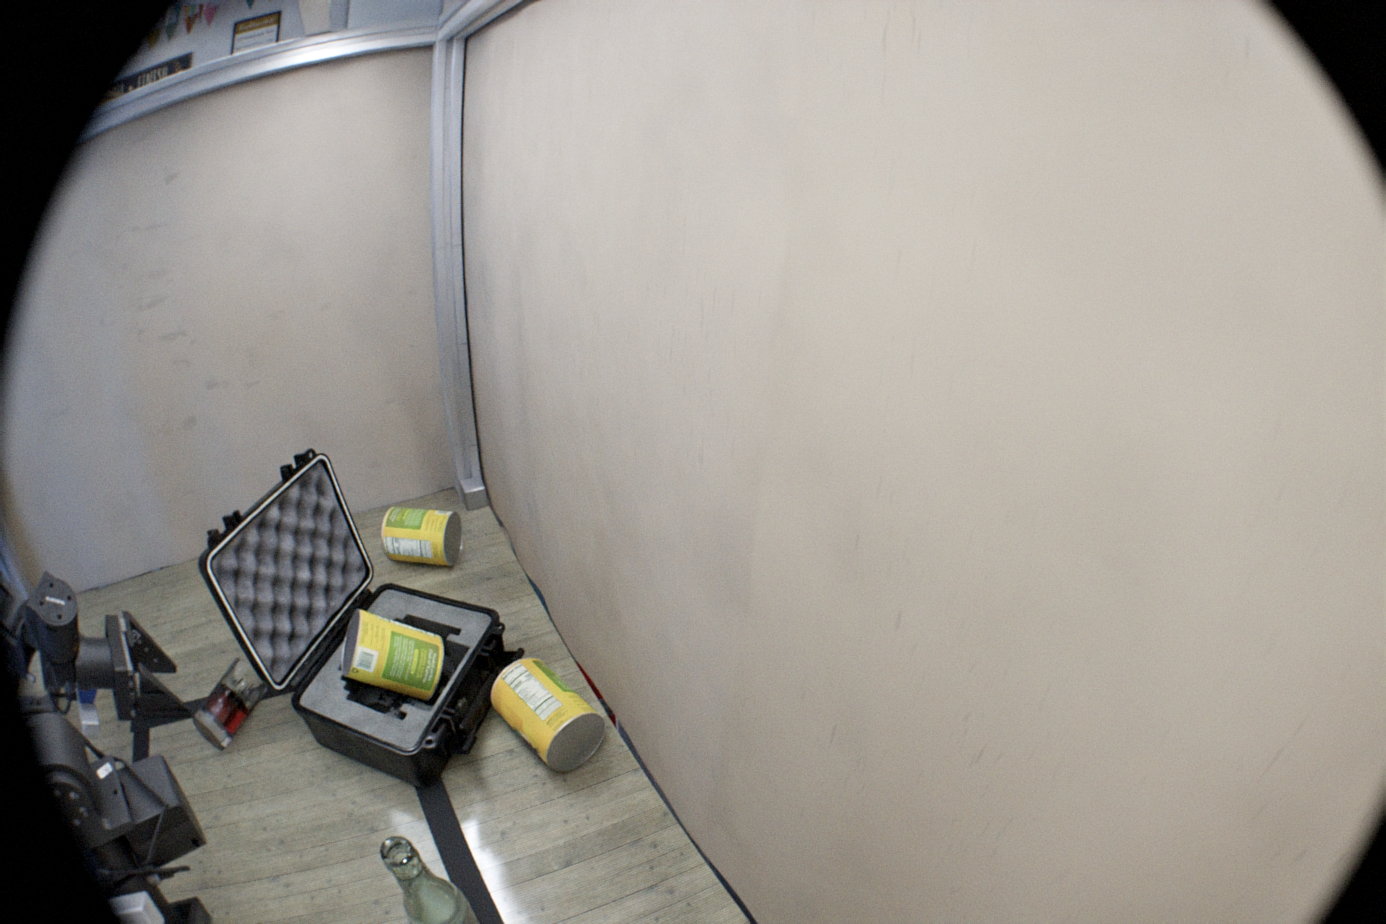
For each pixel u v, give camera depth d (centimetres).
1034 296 19.0
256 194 69.0
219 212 66.5
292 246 76.2
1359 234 8.8
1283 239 11.1
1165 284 15.0
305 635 64.0
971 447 22.8
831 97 23.7
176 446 77.2
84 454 65.9
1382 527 9.9
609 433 52.6
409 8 387.2
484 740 67.6
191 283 68.4
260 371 81.7
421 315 93.0
